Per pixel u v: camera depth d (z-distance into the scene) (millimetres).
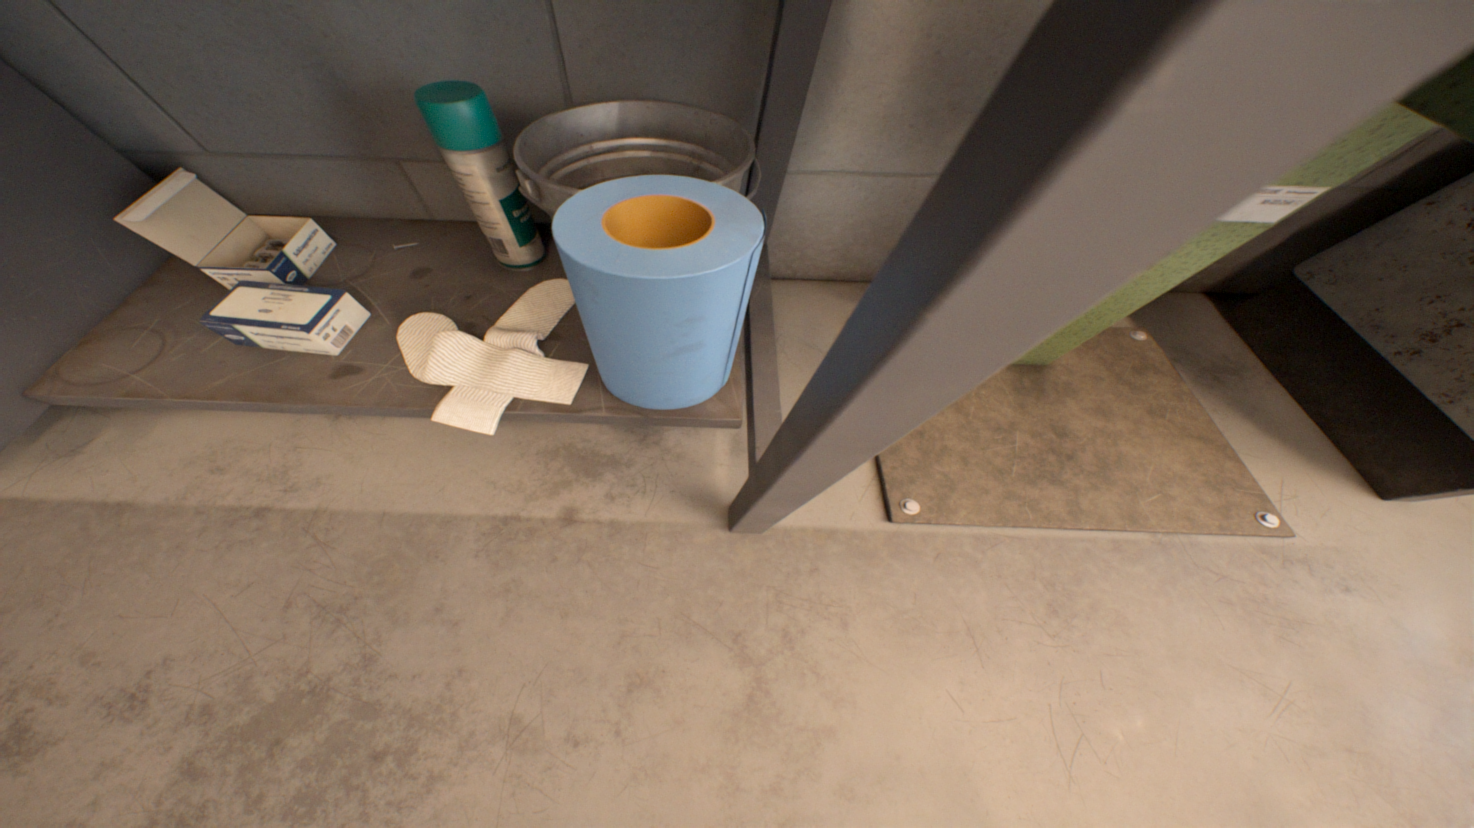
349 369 525
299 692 478
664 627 518
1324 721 476
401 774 441
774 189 579
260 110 586
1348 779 449
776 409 501
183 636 506
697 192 347
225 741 454
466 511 593
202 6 482
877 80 526
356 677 486
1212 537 586
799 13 404
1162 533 588
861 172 640
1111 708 480
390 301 589
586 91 549
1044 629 522
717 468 633
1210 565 566
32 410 509
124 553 556
